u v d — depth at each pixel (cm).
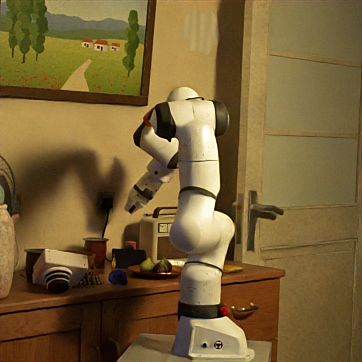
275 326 334.0
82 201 327.9
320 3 384.9
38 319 259.7
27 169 310.5
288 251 377.7
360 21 407.4
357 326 417.5
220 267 258.8
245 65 353.0
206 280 255.2
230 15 375.8
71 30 316.4
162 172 311.2
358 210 412.6
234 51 378.9
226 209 381.4
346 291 409.7
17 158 307.5
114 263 306.2
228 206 382.2
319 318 395.8
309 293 389.3
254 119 355.3
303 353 388.7
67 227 323.9
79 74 321.3
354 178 411.9
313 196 390.0
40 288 276.2
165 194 356.4
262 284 327.4
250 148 354.7
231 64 378.1
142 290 285.2
